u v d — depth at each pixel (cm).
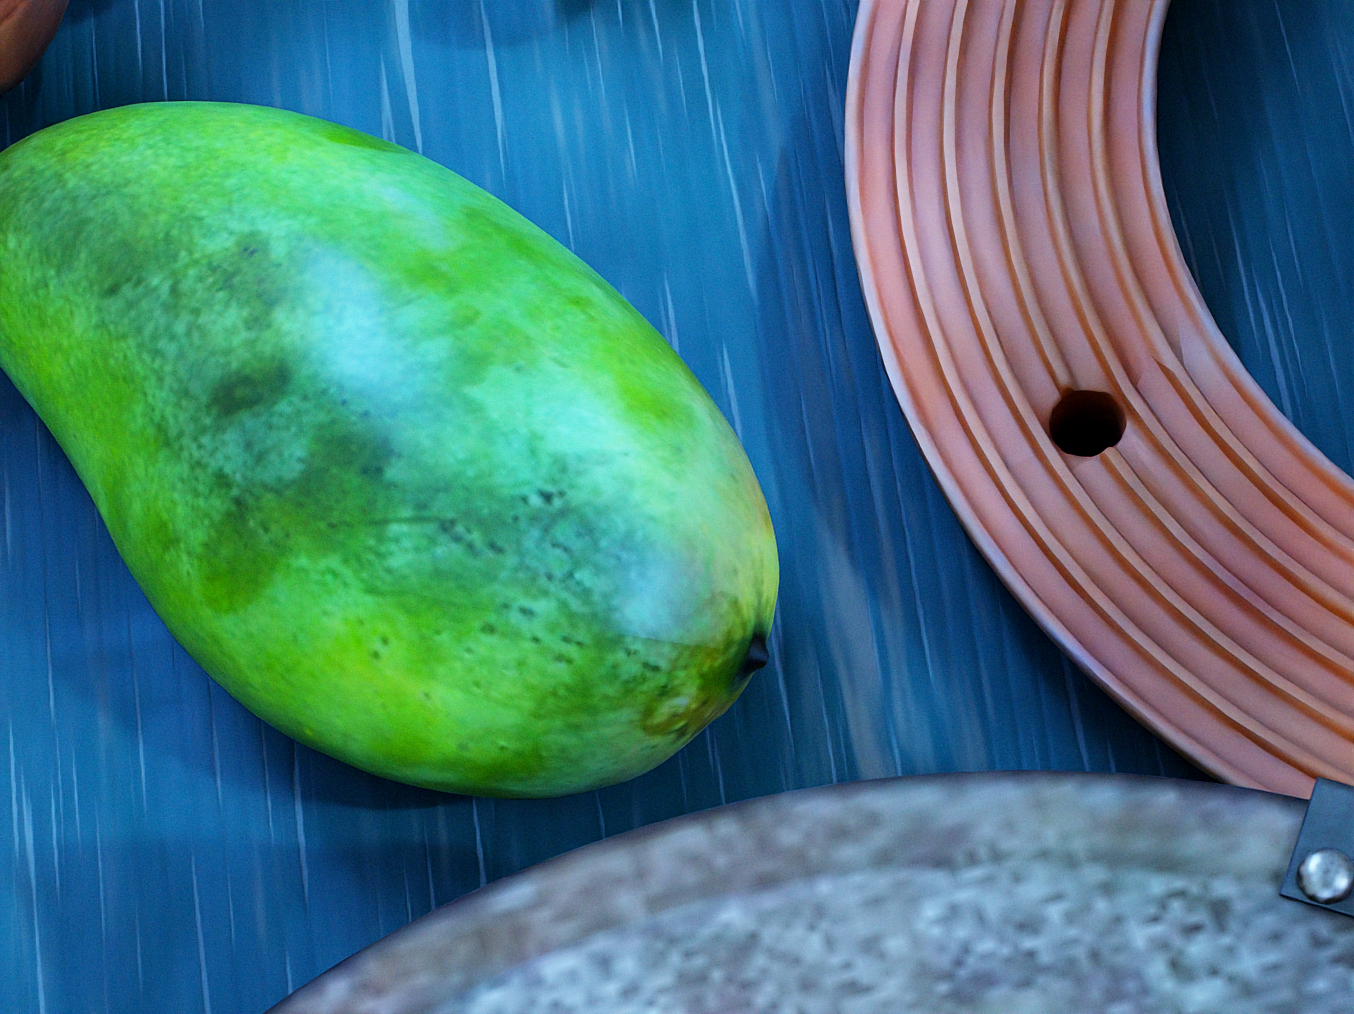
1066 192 34.0
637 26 37.9
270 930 34.3
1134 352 33.1
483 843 34.3
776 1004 19.0
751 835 19.7
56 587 36.3
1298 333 35.1
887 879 19.4
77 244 32.7
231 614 30.6
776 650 34.6
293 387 30.0
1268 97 36.3
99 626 36.0
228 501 30.4
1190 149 36.2
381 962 19.7
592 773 30.5
